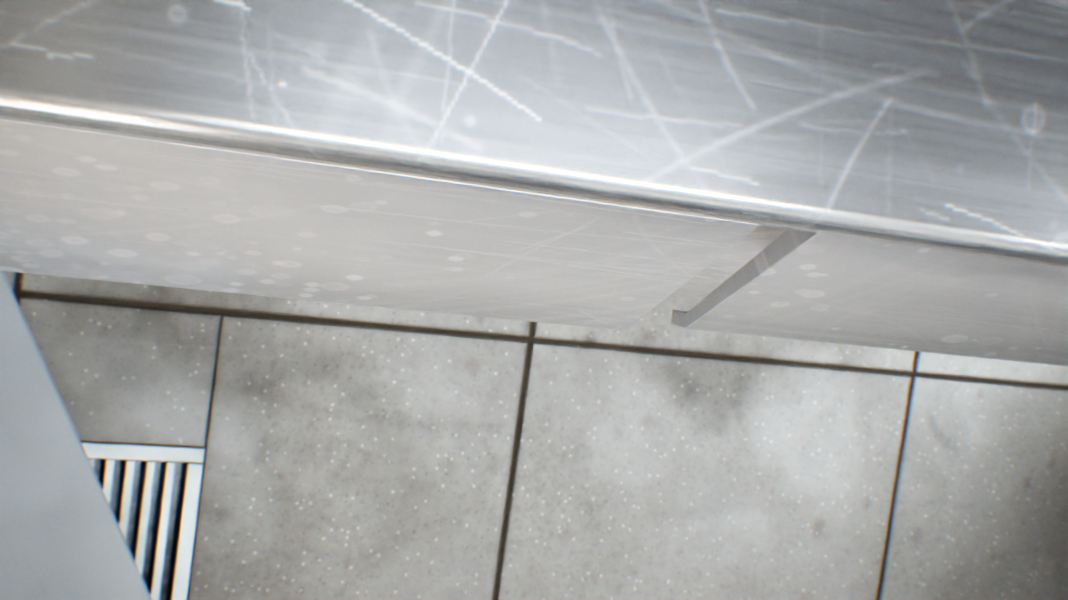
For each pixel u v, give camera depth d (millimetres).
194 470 1000
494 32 203
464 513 1092
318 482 1040
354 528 1056
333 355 1033
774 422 1202
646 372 1144
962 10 238
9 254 265
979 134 242
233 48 188
